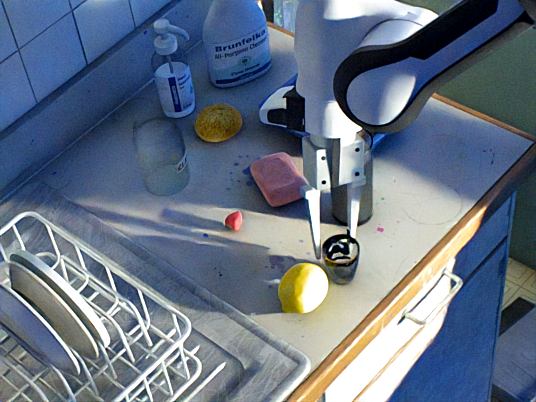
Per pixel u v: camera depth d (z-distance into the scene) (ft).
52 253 5.021
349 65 3.600
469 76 7.146
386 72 3.518
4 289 4.115
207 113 5.274
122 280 4.820
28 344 4.262
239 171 5.120
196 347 4.479
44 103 5.252
